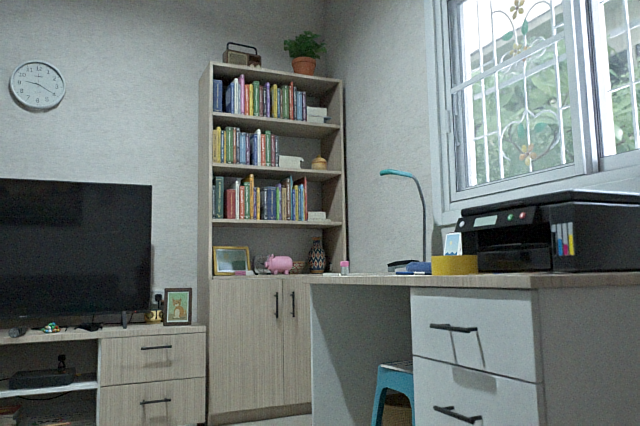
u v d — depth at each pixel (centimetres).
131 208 266.4
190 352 250.8
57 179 278.4
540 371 102.9
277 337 281.7
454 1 230.3
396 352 222.4
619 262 117.3
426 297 135.8
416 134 250.8
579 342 107.7
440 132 233.9
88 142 286.7
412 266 203.3
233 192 286.4
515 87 195.6
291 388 281.7
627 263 118.3
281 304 284.7
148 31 306.6
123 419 235.9
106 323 273.6
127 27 302.0
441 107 234.2
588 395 107.0
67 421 241.8
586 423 105.9
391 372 165.7
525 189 187.7
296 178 322.2
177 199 302.4
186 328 251.3
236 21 329.4
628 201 121.1
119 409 235.7
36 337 225.9
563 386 104.6
